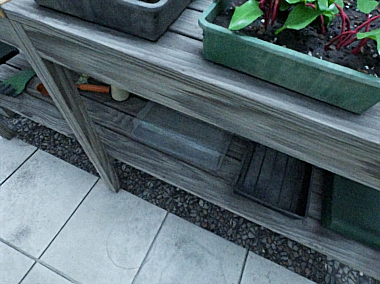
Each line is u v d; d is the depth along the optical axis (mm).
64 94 501
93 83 970
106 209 971
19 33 381
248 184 755
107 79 380
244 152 767
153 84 341
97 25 337
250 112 302
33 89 926
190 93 322
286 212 659
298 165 808
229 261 895
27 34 377
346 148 280
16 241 880
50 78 456
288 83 276
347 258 653
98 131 834
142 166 768
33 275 823
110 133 833
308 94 276
